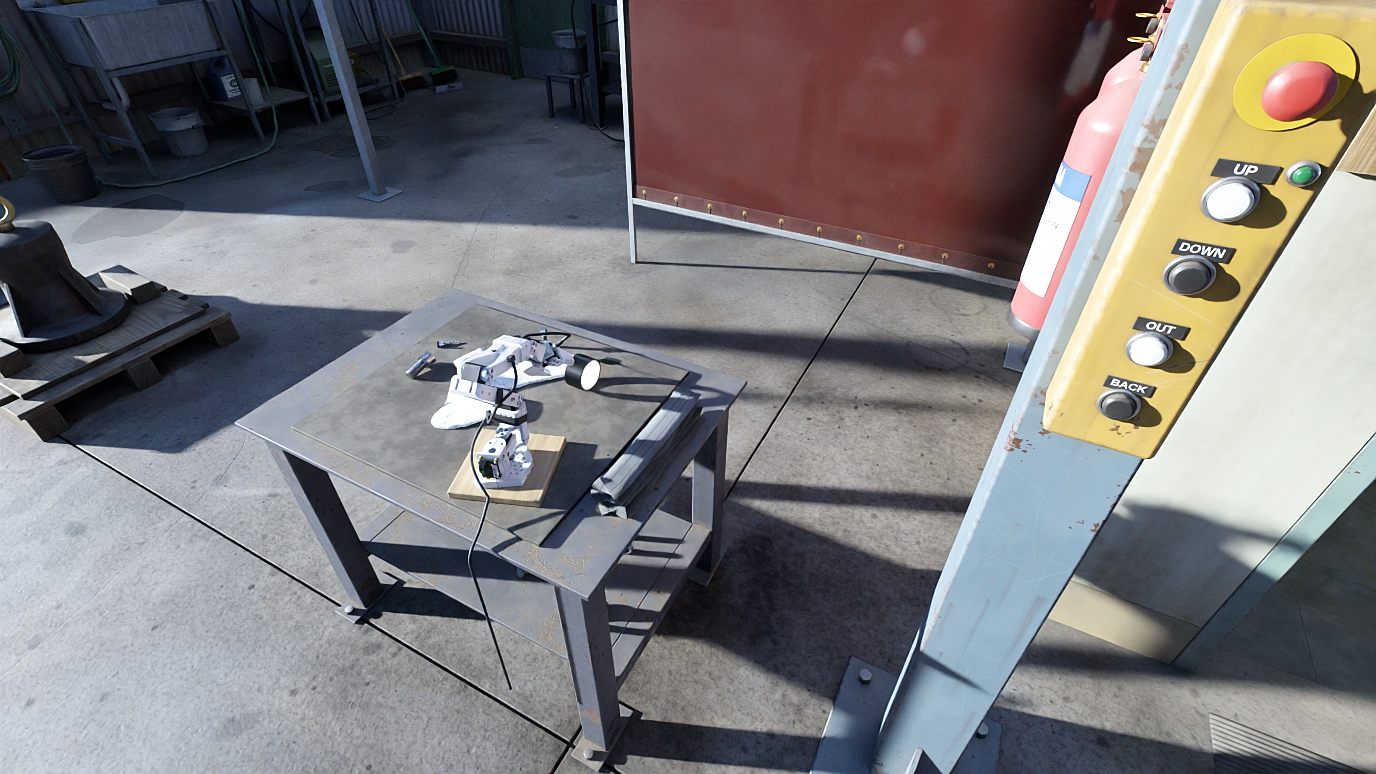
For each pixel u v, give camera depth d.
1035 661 1.533
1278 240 0.481
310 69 4.642
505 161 4.186
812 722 1.422
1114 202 0.578
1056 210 1.289
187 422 2.193
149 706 1.446
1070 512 0.772
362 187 3.835
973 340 2.589
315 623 1.607
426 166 4.112
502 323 1.545
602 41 5.271
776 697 1.465
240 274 3.002
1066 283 0.693
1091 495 0.746
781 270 3.043
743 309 2.769
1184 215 0.500
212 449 2.091
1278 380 1.095
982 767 1.340
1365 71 0.413
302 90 4.937
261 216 3.509
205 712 1.436
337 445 1.214
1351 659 1.538
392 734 1.400
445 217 3.503
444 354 1.445
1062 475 0.750
